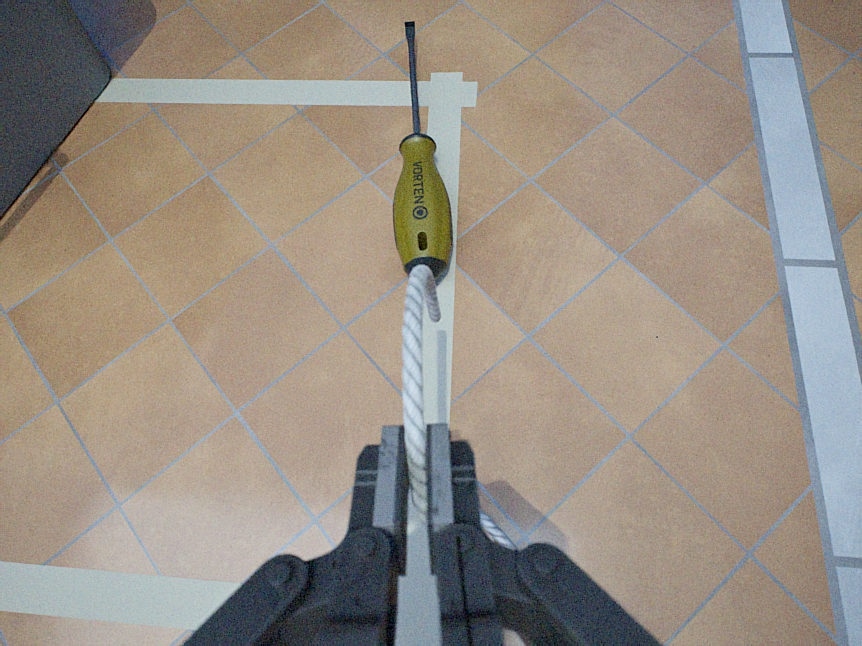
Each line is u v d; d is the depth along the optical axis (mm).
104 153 412
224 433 327
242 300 359
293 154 400
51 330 360
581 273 351
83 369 349
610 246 356
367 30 441
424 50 429
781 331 328
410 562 295
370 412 326
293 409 330
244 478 317
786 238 350
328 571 127
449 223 340
